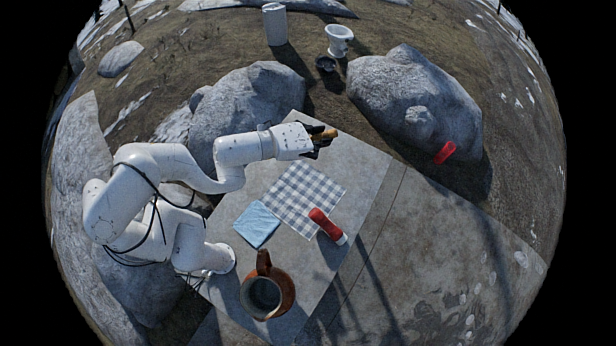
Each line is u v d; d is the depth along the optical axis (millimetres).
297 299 695
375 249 1681
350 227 812
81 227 1535
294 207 849
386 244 1695
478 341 1110
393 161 2046
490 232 1660
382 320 1407
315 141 562
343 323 1417
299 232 806
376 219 1796
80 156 1956
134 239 343
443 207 1818
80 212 1619
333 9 3465
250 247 782
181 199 1587
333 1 3490
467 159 2011
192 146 1846
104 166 1964
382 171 916
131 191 269
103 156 2040
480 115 1892
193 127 1804
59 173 1777
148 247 374
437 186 1917
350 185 890
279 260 760
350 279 1579
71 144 1995
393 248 1677
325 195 871
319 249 777
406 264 1608
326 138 577
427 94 1797
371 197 864
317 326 1413
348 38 2447
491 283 1408
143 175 278
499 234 1636
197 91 1985
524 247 1502
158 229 410
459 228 1714
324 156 952
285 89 1848
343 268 1622
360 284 1555
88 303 1118
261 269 529
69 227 1496
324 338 1363
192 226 514
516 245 1540
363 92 2199
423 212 1806
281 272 607
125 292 1056
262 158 502
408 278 1552
